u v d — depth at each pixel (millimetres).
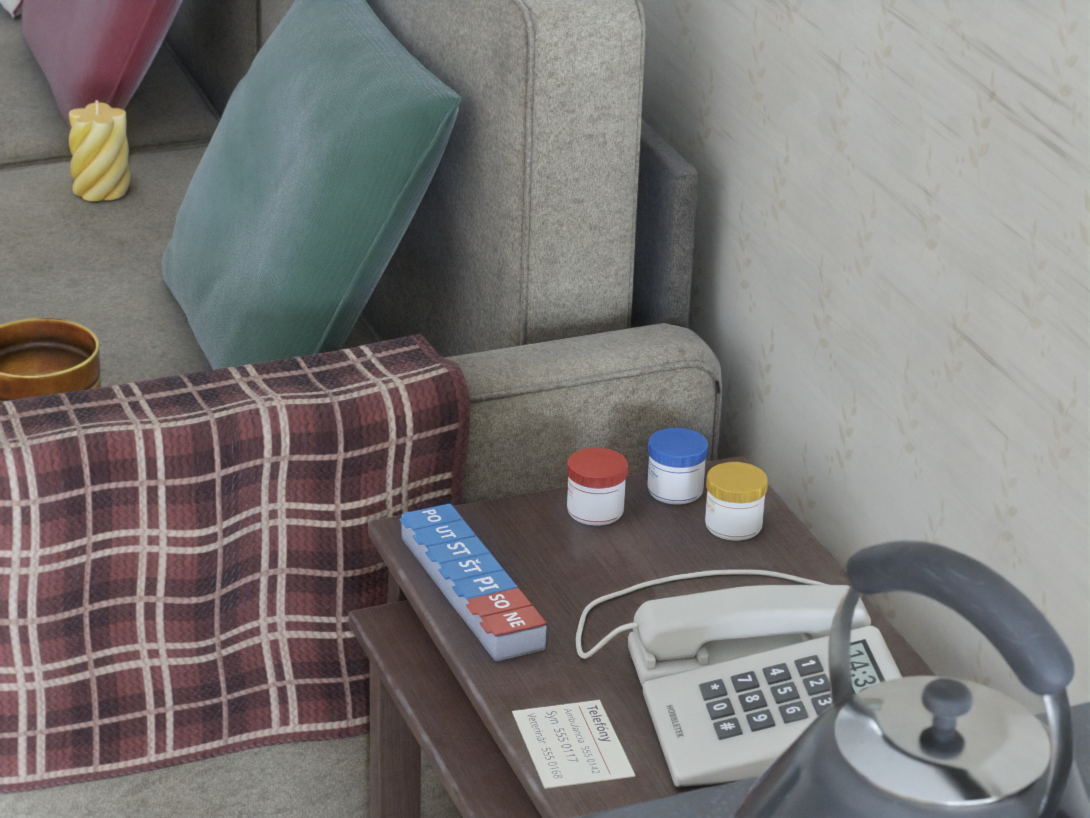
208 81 3632
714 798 1403
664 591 2383
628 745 2183
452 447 2518
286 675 2573
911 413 2388
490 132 2619
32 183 3295
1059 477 2166
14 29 3741
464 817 2203
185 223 2928
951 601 1186
